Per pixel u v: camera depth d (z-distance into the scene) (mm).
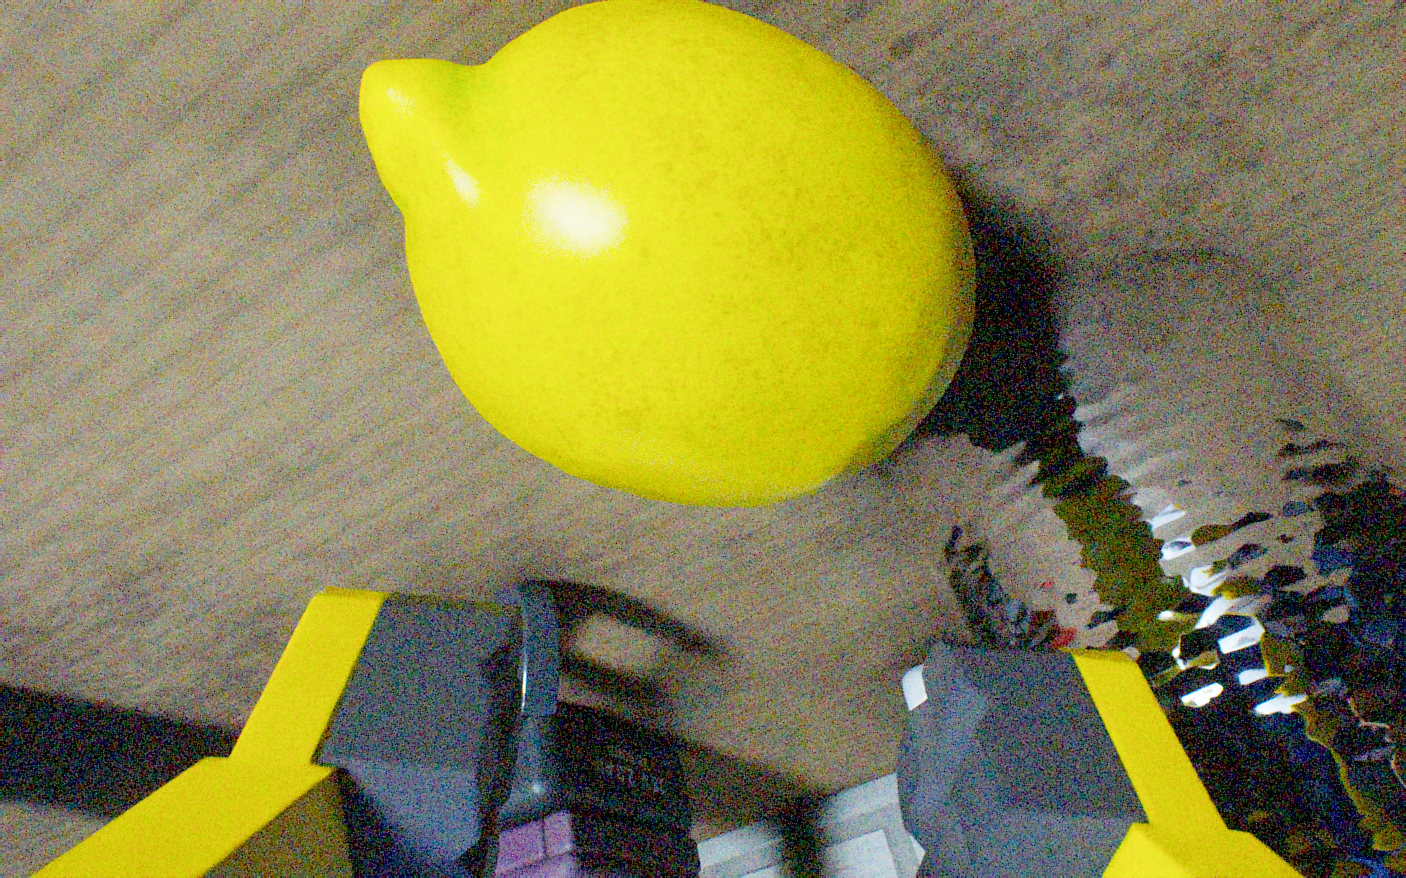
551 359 115
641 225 107
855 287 117
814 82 117
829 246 114
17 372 181
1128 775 60
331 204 165
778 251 110
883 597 353
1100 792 58
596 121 108
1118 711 64
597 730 383
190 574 249
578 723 372
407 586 277
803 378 119
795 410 122
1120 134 189
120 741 322
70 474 208
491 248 112
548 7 144
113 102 142
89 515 221
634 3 121
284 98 147
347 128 154
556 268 110
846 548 314
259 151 154
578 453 127
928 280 125
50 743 313
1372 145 207
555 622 268
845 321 117
